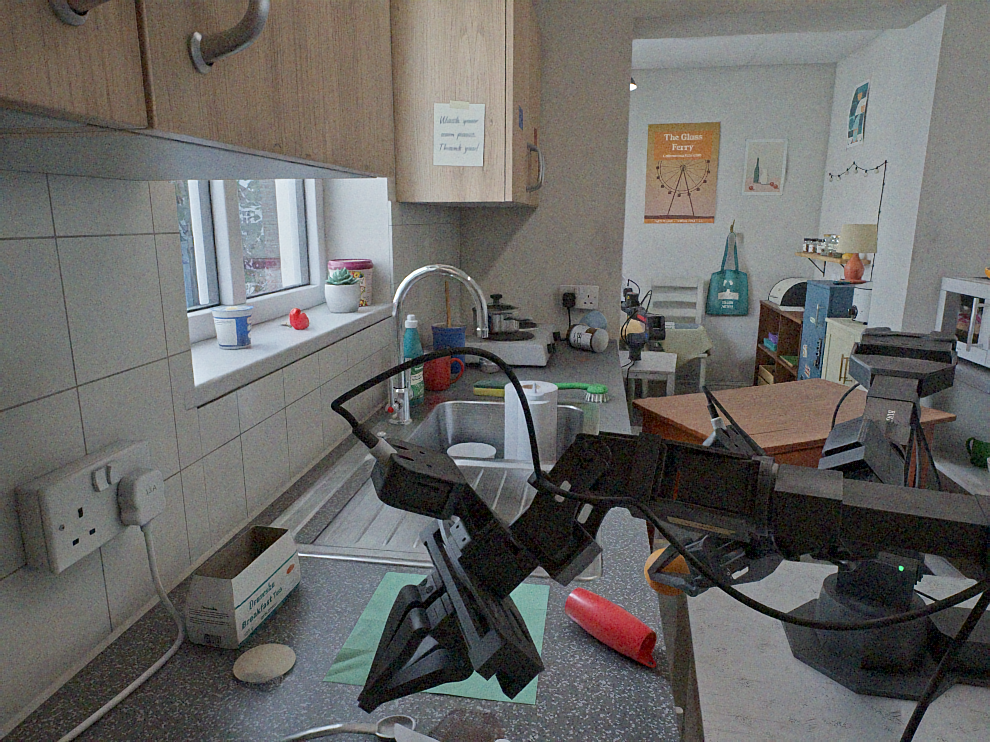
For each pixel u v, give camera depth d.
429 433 1.579
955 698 0.824
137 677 0.681
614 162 2.438
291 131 0.477
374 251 1.729
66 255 0.662
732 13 2.277
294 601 0.816
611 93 2.388
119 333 0.740
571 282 2.558
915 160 2.347
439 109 1.692
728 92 4.668
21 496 0.610
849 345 3.180
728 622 0.979
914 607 0.873
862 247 3.529
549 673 0.687
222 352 1.109
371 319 1.575
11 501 0.609
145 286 0.780
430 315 2.146
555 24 2.367
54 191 0.645
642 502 0.386
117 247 0.733
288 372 1.156
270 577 0.777
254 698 0.651
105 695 0.655
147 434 0.793
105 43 0.296
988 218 2.288
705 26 2.432
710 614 0.999
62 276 0.658
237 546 0.812
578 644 0.733
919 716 0.342
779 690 0.838
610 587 0.847
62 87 0.273
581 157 2.452
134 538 0.777
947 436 2.467
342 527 1.020
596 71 2.379
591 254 2.523
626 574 0.878
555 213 2.510
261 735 0.605
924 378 0.705
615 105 2.394
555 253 2.543
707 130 4.738
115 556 0.746
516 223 2.541
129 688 0.656
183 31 0.350
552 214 2.513
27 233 0.616
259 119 0.431
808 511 0.359
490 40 1.639
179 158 0.481
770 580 1.093
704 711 0.803
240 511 1.012
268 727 0.614
